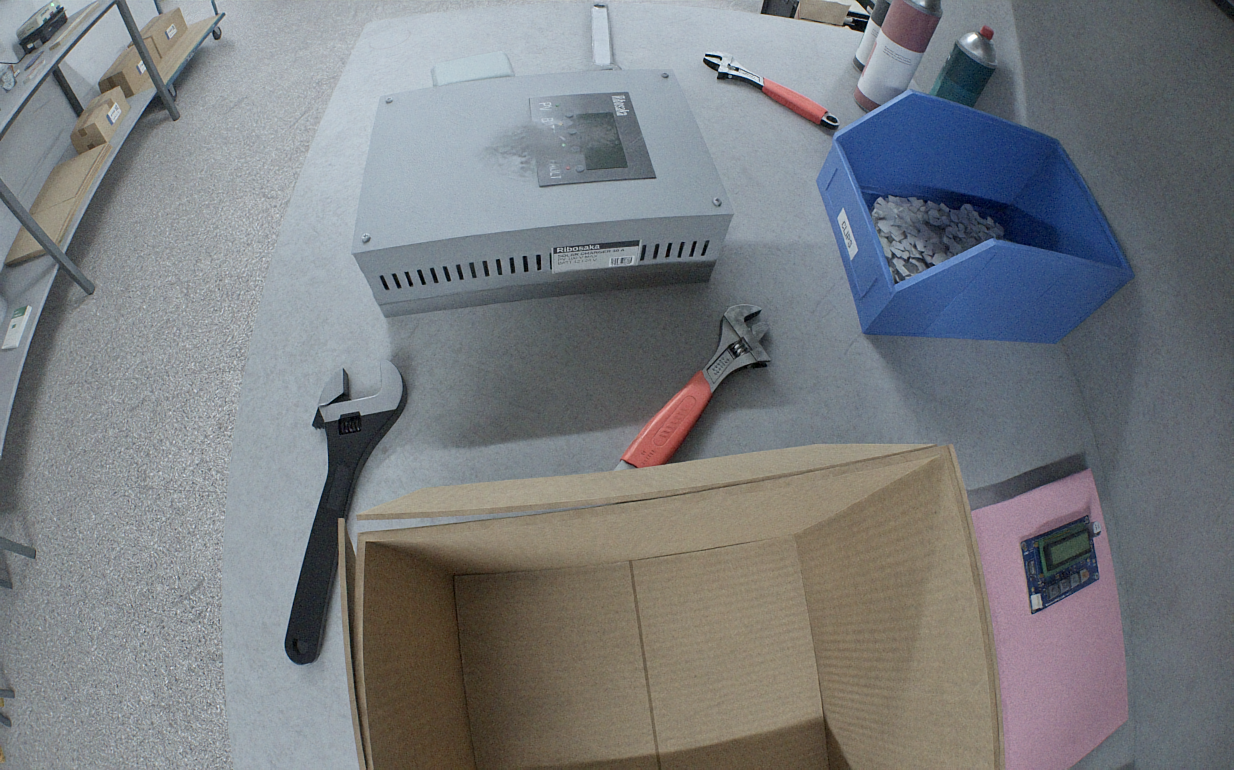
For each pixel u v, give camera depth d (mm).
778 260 509
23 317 1190
